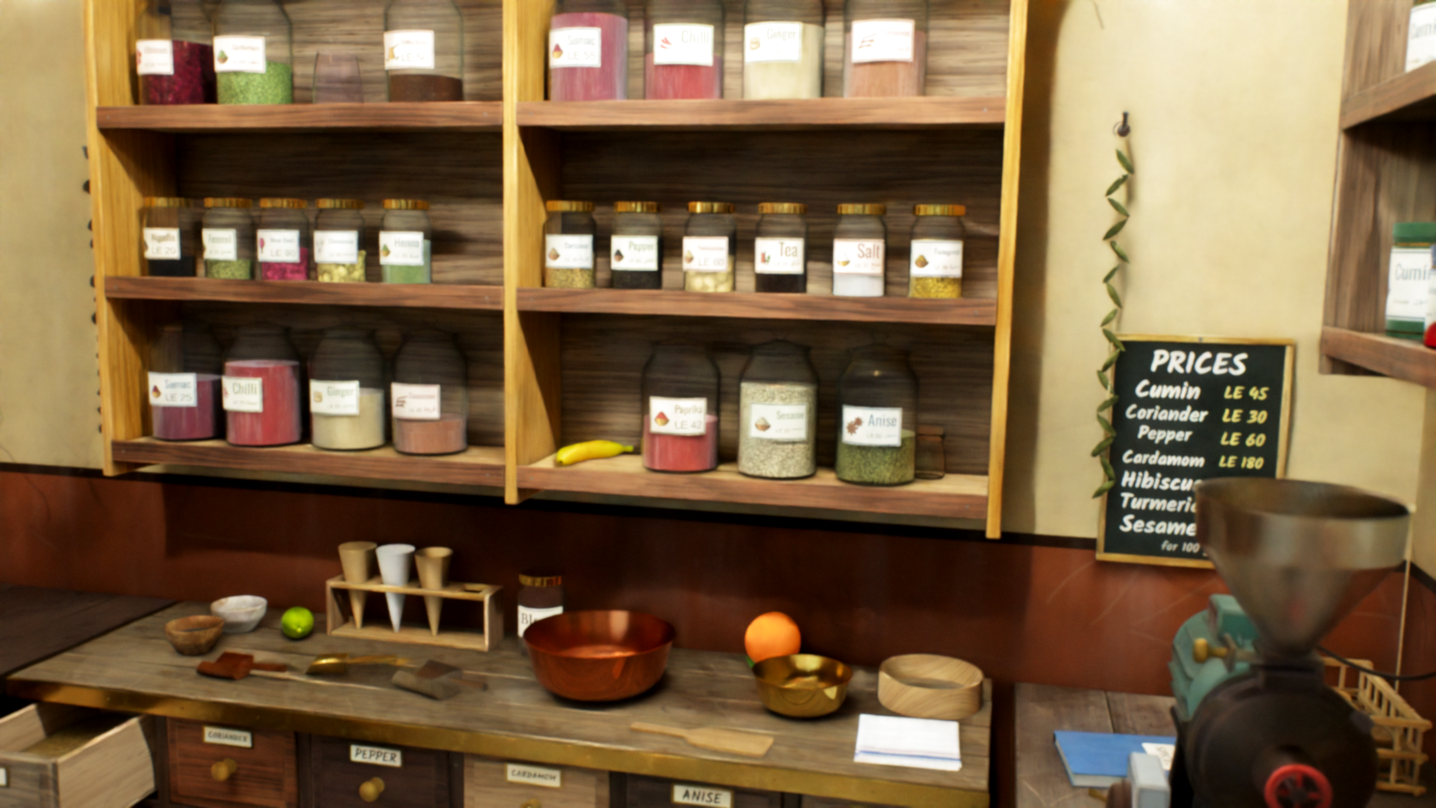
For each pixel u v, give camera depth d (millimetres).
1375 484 1942
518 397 2038
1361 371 1650
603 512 2258
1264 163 1923
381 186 2269
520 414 2050
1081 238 2002
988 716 1944
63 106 2426
